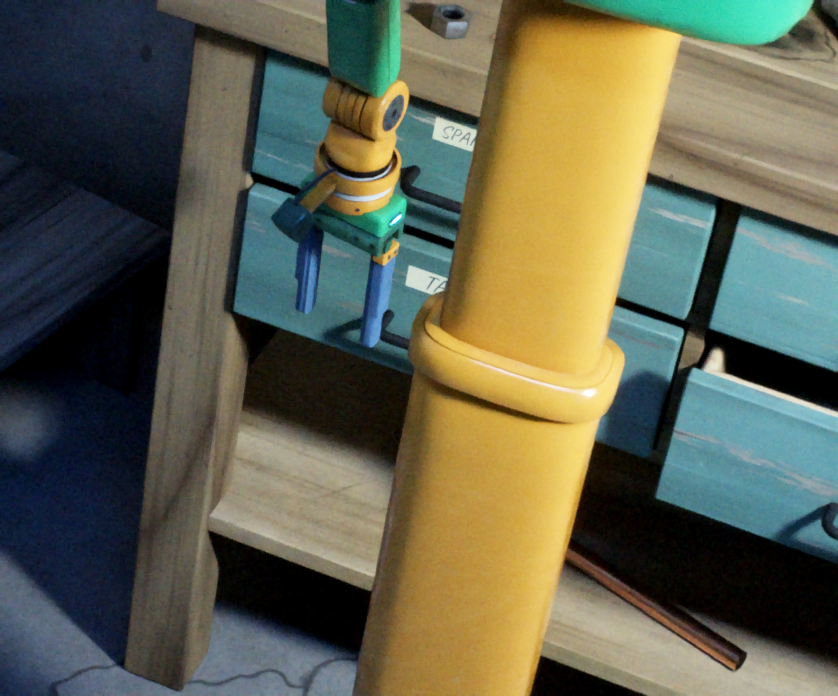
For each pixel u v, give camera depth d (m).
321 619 2.736
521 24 1.645
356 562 2.456
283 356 2.706
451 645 1.948
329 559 2.454
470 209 1.744
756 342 2.110
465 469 1.847
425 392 1.828
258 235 2.241
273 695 2.631
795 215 1.999
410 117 2.115
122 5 2.919
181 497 2.460
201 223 2.267
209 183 2.239
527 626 1.925
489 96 1.691
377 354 2.265
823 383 2.333
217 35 2.150
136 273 2.885
